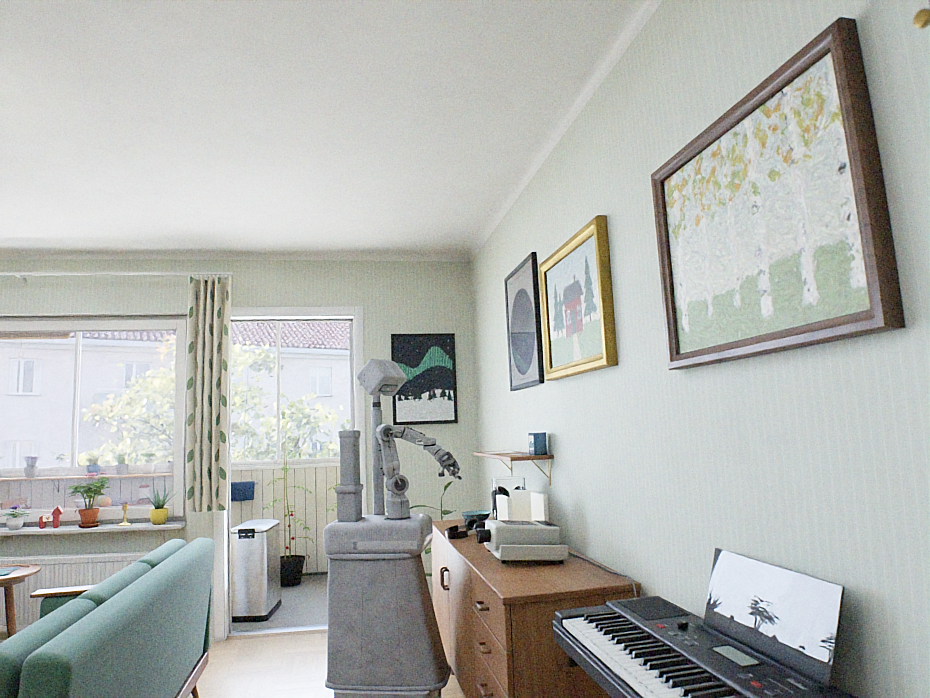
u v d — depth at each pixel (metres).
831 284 1.106
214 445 3.689
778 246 1.246
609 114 2.089
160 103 2.231
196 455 3.666
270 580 4.313
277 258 4.173
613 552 2.102
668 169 1.645
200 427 3.698
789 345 1.195
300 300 4.163
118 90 2.125
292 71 2.083
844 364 1.103
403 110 2.384
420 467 4.153
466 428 4.250
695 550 1.598
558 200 2.607
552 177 2.676
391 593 2.528
